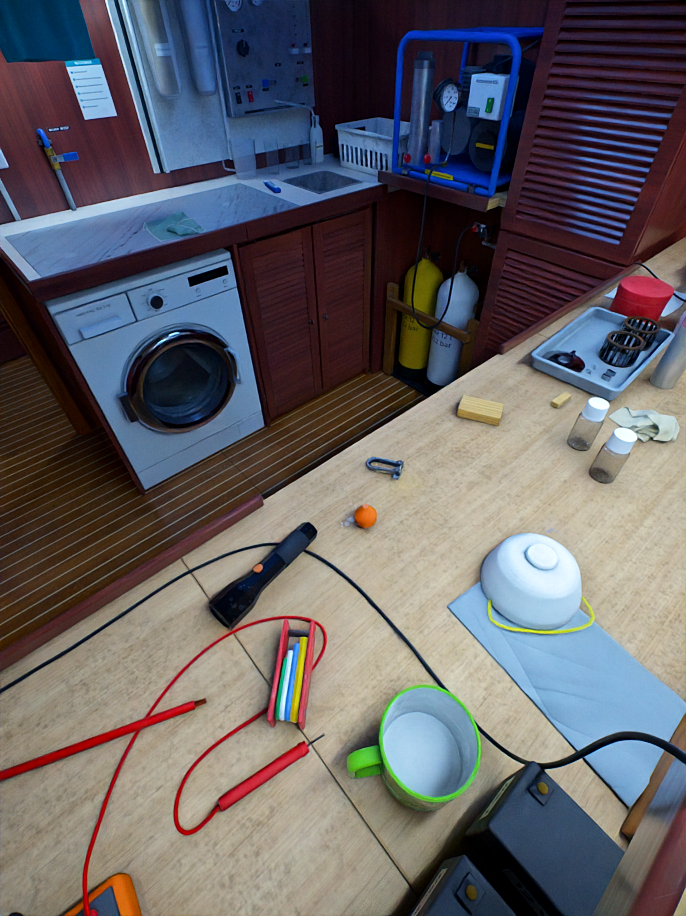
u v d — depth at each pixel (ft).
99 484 6.113
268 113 6.082
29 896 1.215
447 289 6.131
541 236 4.551
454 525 2.061
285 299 5.718
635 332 2.973
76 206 5.265
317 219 5.448
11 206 4.842
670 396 2.709
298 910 1.189
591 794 1.354
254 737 1.473
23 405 7.369
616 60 3.478
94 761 1.432
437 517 2.094
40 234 4.626
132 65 4.825
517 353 3.066
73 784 1.390
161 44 4.710
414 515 2.104
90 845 1.241
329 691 1.568
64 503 5.885
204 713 1.525
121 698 1.562
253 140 6.141
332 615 1.764
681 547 1.961
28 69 4.416
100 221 4.886
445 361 6.804
